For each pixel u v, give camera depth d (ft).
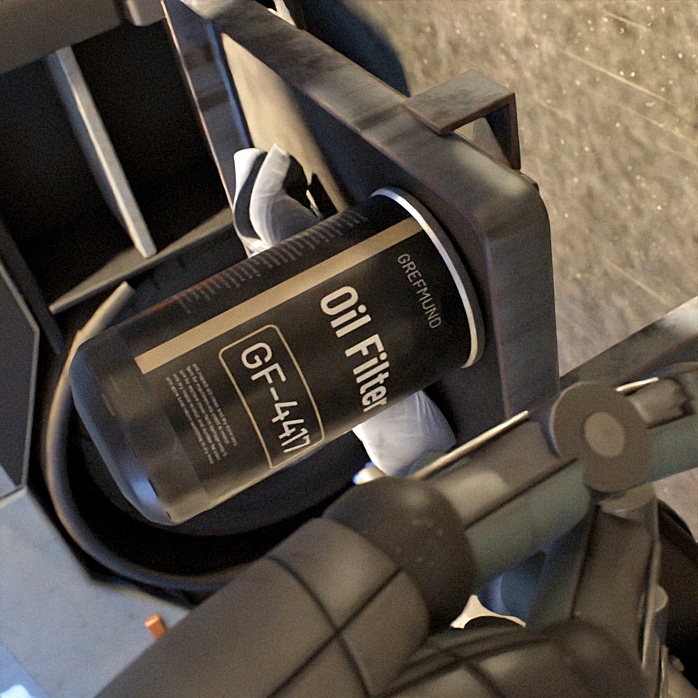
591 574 0.524
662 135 5.004
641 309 5.996
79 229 7.303
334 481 9.617
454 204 1.112
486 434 0.541
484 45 6.143
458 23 6.299
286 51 1.483
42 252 7.171
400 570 0.447
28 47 5.605
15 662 8.355
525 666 0.425
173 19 1.893
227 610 0.423
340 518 0.475
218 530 9.196
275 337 1.271
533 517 0.499
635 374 2.090
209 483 1.279
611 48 5.032
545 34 5.495
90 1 5.639
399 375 1.351
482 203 1.098
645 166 5.259
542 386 1.287
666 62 4.710
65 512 7.653
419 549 0.460
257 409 1.264
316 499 9.671
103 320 6.845
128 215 6.571
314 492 9.550
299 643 0.404
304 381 1.281
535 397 1.293
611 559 0.547
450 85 1.264
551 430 0.521
